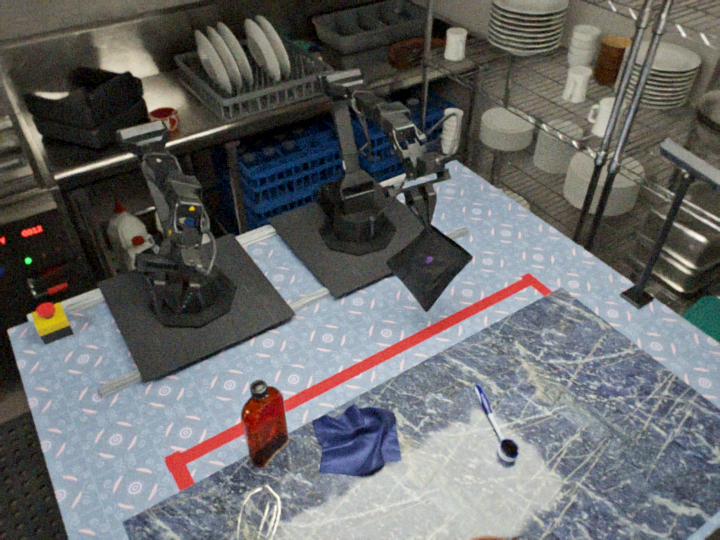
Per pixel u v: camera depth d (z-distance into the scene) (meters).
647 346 1.440
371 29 2.956
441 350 1.433
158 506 1.149
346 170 1.604
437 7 3.051
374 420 1.284
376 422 1.278
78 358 1.420
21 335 1.474
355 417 1.276
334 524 1.122
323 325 1.494
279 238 1.746
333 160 2.636
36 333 1.478
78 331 1.483
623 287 1.590
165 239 1.409
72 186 2.021
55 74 2.448
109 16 2.482
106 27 2.453
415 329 1.483
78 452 1.237
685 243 1.890
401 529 1.115
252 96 2.312
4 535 2.028
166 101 2.476
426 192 1.293
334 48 2.847
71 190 2.027
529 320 1.502
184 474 1.199
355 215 1.646
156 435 1.266
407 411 1.305
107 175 2.067
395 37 2.890
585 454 1.227
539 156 2.494
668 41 2.112
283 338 1.463
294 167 2.550
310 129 2.838
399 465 1.211
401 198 1.890
